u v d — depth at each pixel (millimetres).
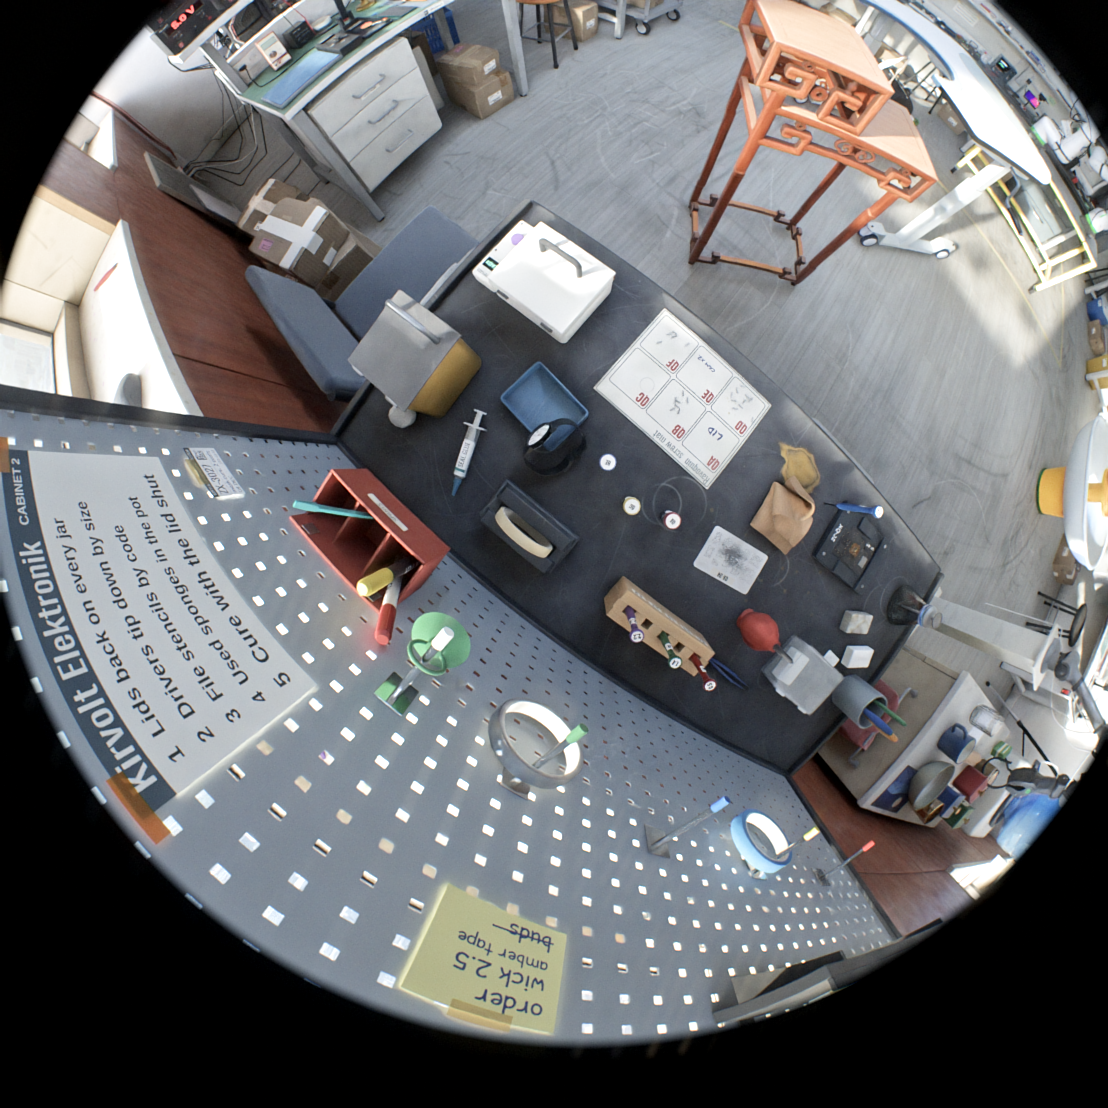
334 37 626
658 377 514
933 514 1354
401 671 244
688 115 1457
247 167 1471
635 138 1446
